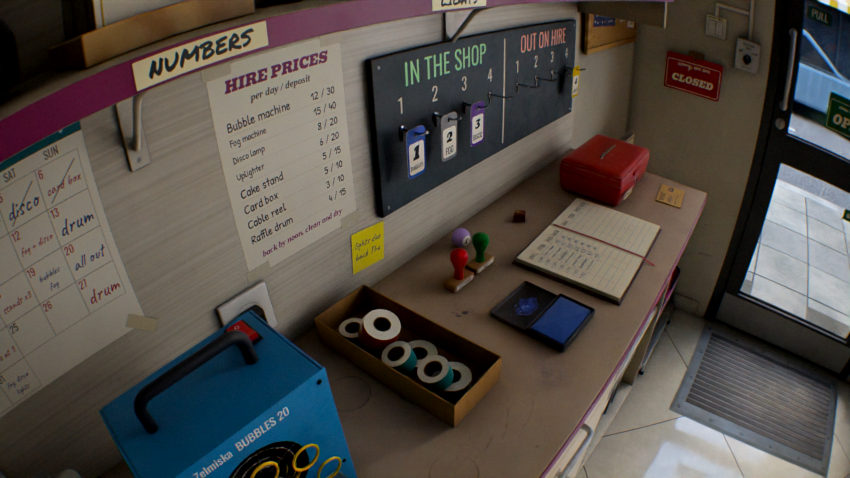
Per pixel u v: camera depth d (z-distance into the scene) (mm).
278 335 459
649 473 1394
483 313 806
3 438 359
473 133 880
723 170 1670
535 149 1201
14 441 374
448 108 846
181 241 539
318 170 681
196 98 488
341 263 789
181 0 251
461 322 790
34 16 285
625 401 1675
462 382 646
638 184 1192
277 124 595
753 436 1422
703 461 1389
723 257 1828
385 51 694
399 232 882
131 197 463
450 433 609
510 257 937
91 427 482
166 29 238
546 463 559
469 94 880
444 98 827
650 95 1751
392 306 770
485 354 674
